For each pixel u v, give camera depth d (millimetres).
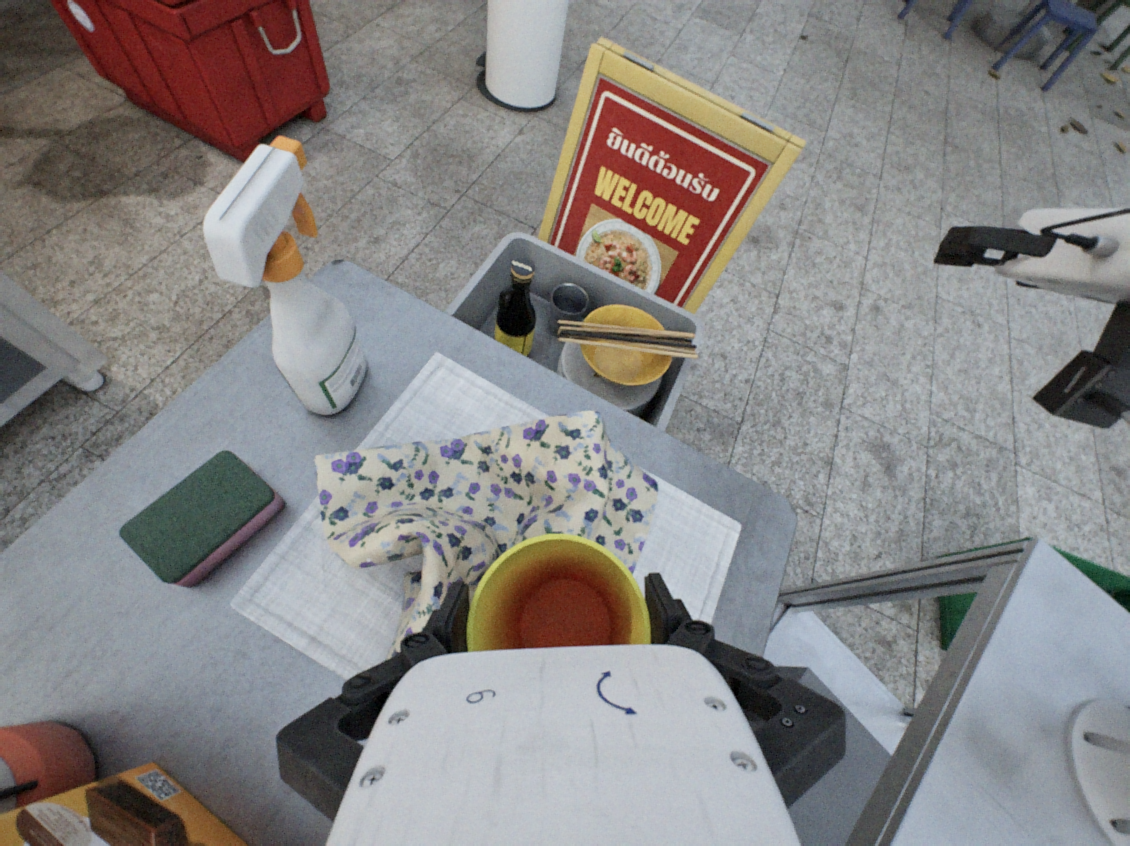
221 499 382
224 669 358
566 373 790
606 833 85
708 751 105
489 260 821
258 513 387
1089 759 485
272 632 372
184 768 329
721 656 162
